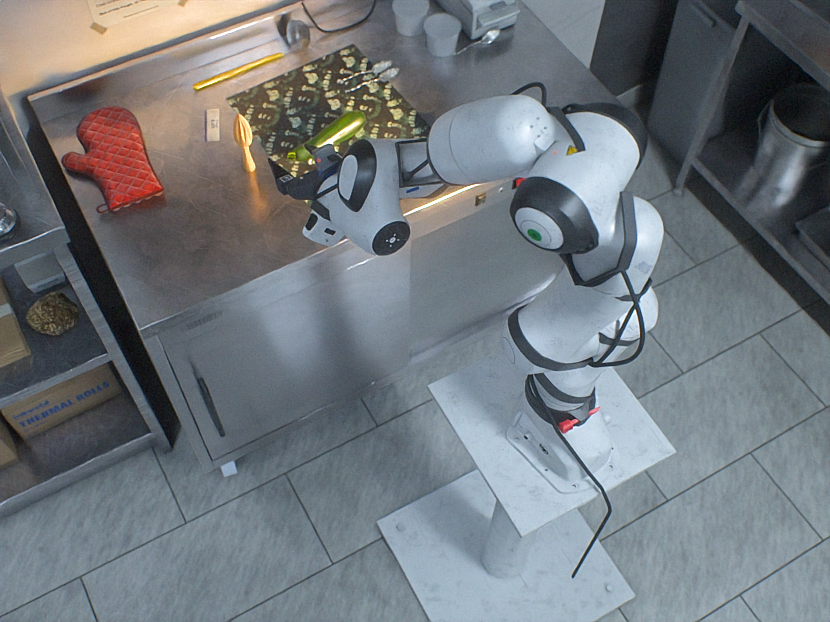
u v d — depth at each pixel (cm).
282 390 223.0
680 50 288.8
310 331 208.3
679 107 302.5
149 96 206.7
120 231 185.3
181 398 201.6
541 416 154.9
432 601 232.4
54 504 247.0
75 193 190.7
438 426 261.0
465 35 219.1
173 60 206.8
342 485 250.8
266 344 202.8
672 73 297.6
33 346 208.0
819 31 236.3
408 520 244.2
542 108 112.2
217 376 202.6
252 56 214.3
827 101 279.3
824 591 236.1
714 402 266.1
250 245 183.7
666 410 264.5
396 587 235.6
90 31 195.8
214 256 182.1
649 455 163.2
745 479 253.0
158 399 264.9
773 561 240.3
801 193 284.4
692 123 300.3
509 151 110.7
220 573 237.1
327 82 209.6
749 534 244.3
